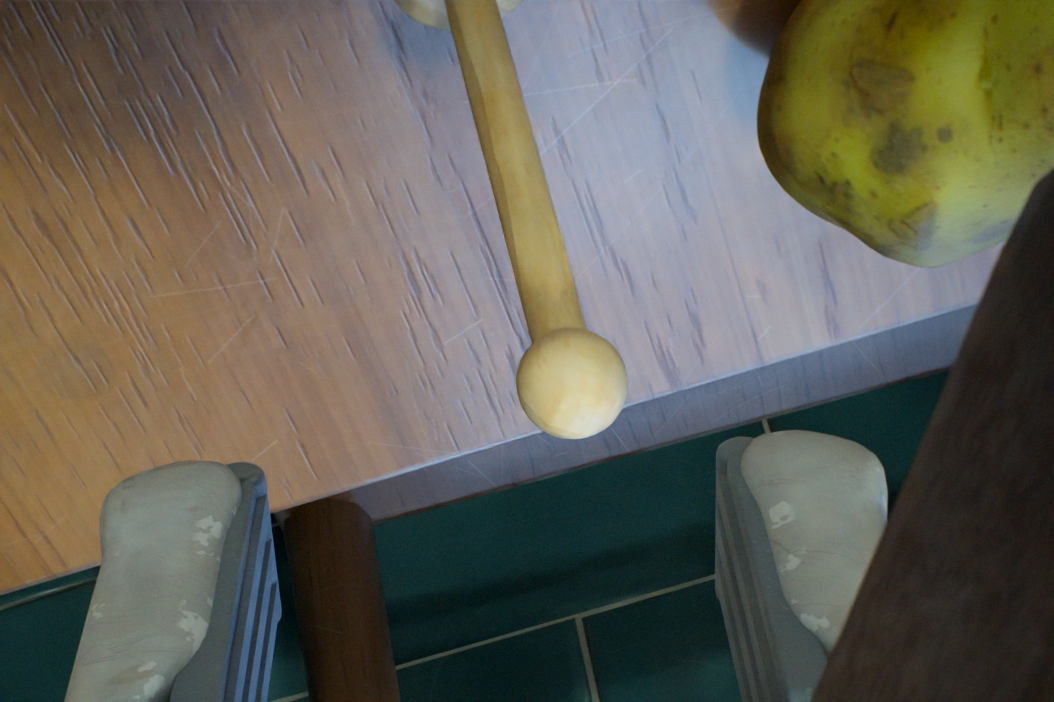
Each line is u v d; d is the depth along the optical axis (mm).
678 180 376
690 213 382
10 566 428
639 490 1040
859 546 177
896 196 321
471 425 414
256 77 350
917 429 1013
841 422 1029
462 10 300
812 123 324
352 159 365
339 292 386
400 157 365
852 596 171
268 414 406
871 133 317
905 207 321
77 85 347
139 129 355
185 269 378
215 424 406
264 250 377
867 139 318
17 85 345
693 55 356
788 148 330
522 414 414
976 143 309
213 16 340
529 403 256
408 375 403
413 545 1060
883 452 1012
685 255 389
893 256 337
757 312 401
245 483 191
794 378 838
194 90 350
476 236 380
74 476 412
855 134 319
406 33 347
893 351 833
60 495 415
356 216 374
